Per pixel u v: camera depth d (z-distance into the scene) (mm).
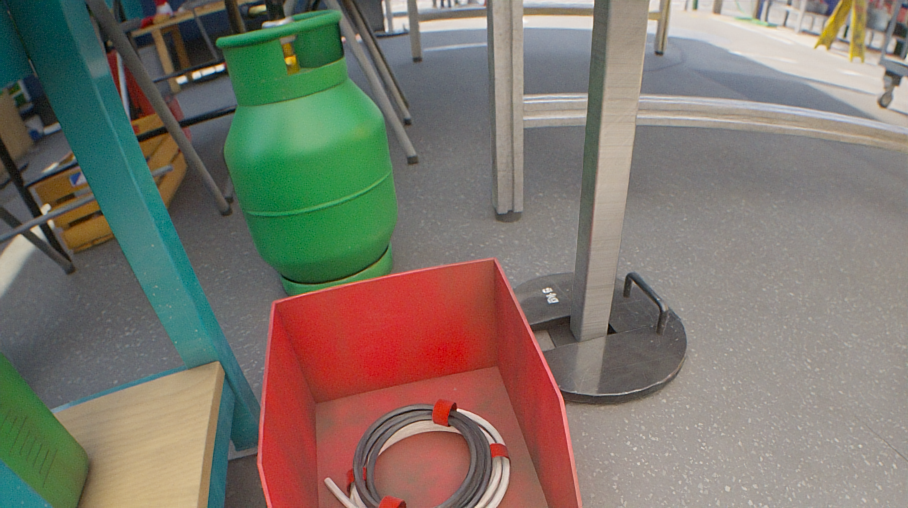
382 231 678
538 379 448
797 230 890
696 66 1855
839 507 525
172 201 1070
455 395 618
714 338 683
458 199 934
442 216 892
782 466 558
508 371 580
